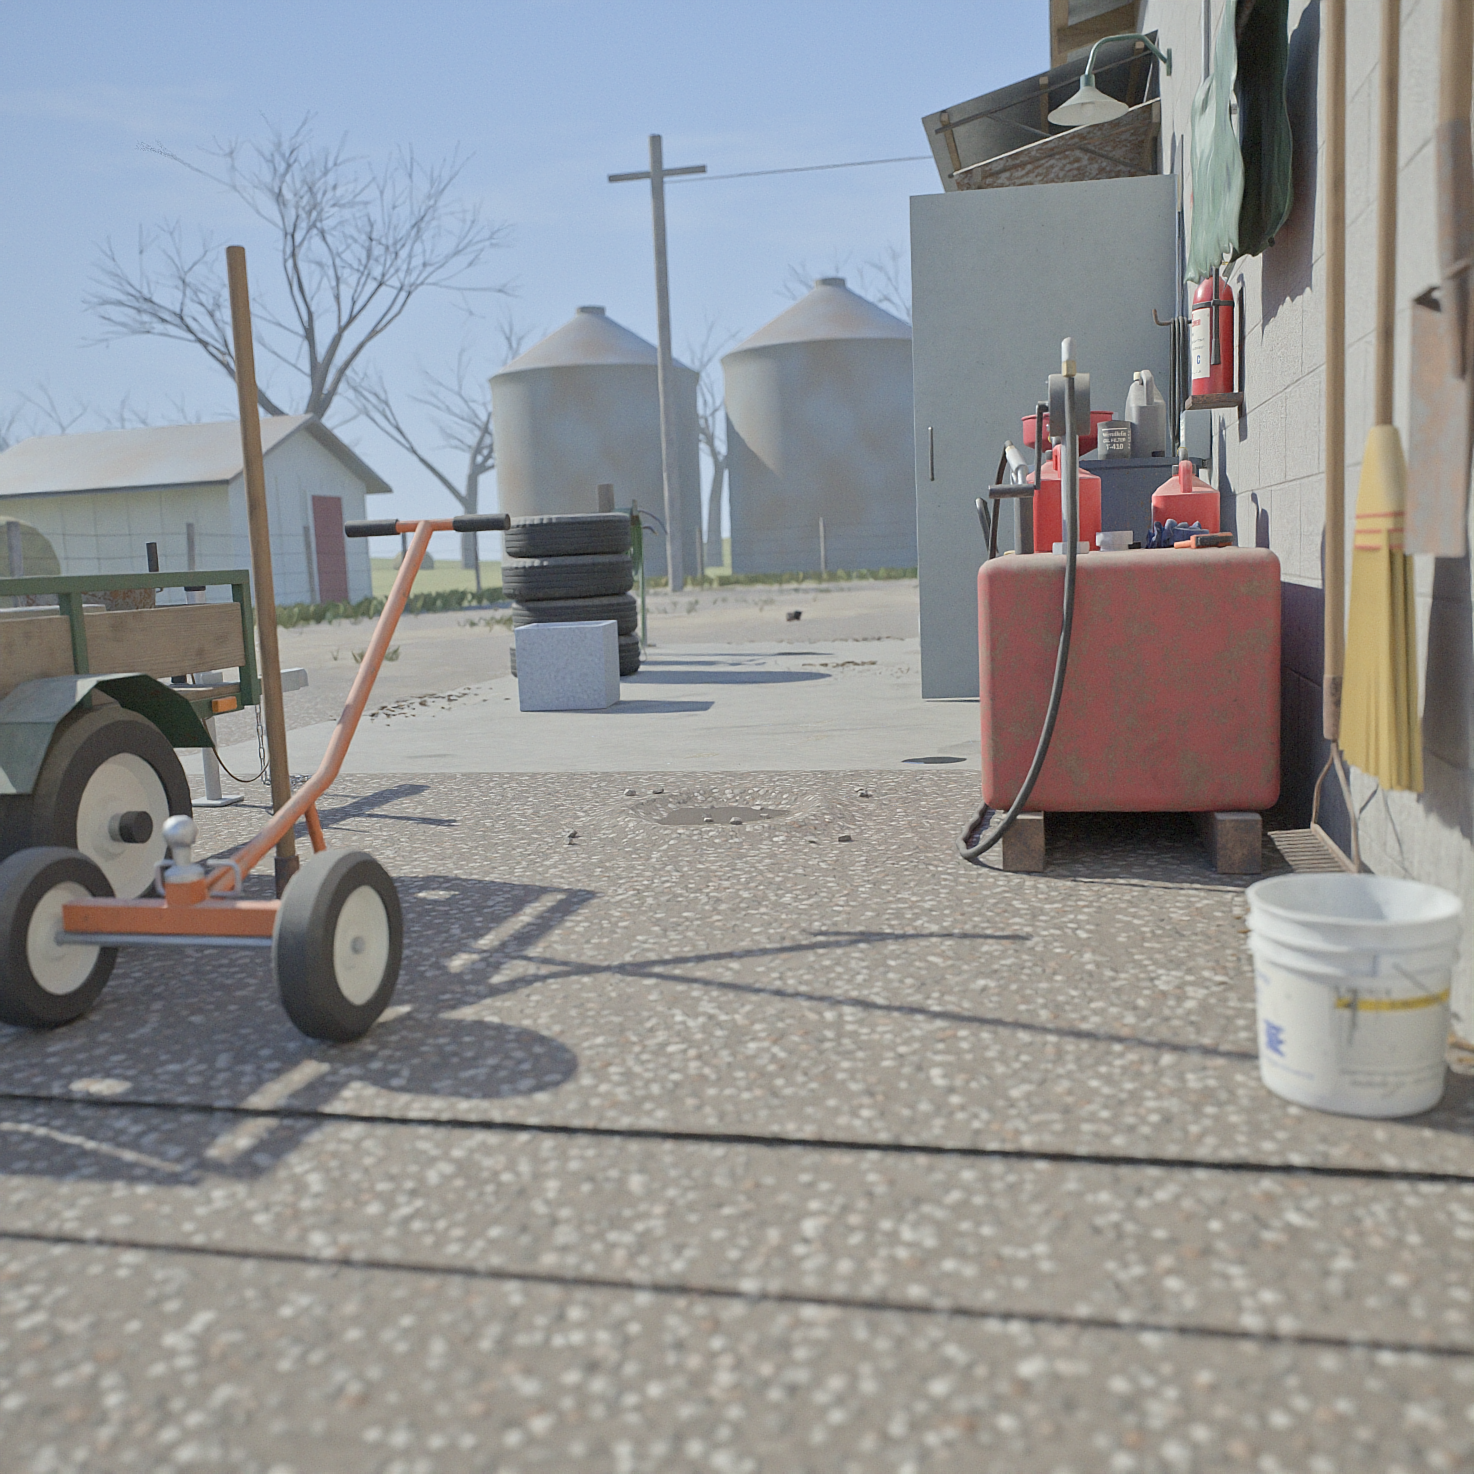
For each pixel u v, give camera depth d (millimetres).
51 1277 1337
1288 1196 1376
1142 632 2634
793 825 3183
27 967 1932
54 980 2016
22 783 2187
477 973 2200
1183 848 2866
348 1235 1378
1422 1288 1200
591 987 2102
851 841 3070
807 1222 1365
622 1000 2036
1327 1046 1522
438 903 2667
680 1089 1686
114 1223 1424
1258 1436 1027
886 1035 1843
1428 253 1878
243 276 2389
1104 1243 1300
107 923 1970
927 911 2457
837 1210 1387
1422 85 1896
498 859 3042
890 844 3020
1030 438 4267
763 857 2949
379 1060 1829
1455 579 1769
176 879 1929
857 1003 1977
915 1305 1212
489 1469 1027
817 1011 1951
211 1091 1744
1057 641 2671
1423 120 1892
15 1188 1516
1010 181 7046
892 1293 1228
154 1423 1100
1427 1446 1008
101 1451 1067
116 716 2419
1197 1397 1077
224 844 3340
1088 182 5470
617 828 3274
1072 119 6064
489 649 10820
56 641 2494
